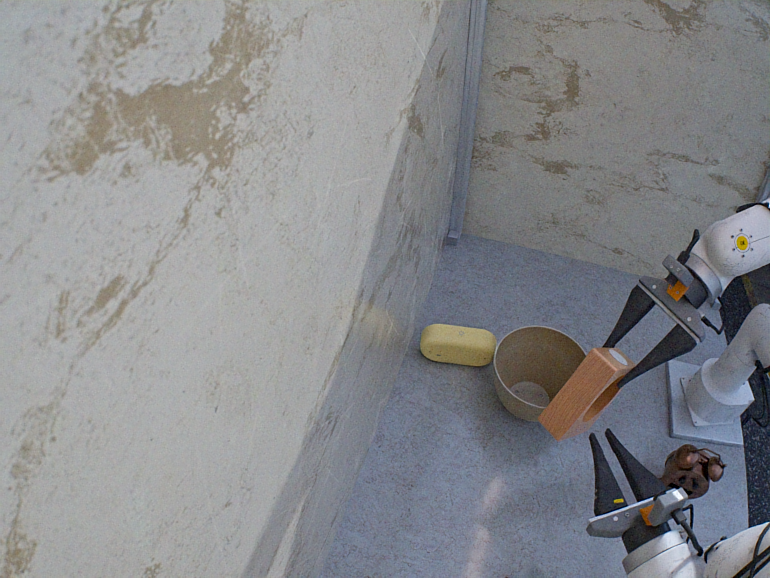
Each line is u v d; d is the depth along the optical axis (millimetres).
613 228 1069
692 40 695
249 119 224
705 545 608
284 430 373
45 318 124
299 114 276
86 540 148
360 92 366
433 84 630
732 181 860
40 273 119
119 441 172
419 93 562
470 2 780
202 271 218
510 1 786
